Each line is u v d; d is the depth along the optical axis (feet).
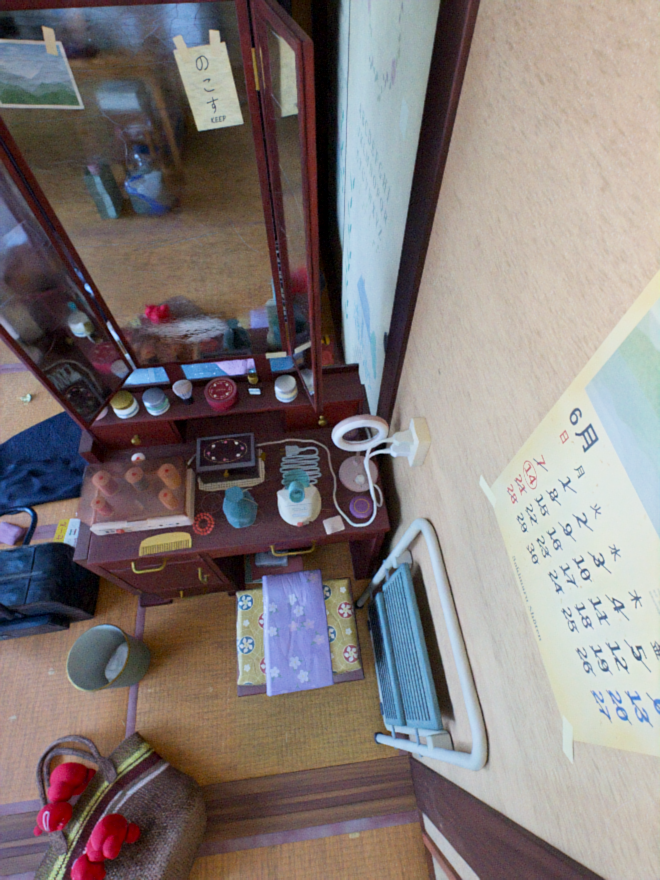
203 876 4.018
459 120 1.788
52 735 4.566
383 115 3.106
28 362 2.522
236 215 2.476
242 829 4.183
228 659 4.930
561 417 1.297
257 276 2.837
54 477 6.000
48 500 5.793
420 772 3.923
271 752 4.492
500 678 1.974
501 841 2.067
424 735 3.284
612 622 1.163
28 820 4.218
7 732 4.580
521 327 1.476
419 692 3.006
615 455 1.089
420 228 2.308
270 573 5.283
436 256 2.225
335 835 4.162
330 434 4.124
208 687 4.789
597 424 1.144
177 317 3.042
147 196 2.329
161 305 2.939
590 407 1.164
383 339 3.889
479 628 2.173
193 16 1.758
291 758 4.466
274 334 3.290
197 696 4.745
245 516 3.514
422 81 2.264
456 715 2.736
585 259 1.127
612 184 1.010
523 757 1.819
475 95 1.628
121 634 4.745
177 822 3.947
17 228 2.233
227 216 2.474
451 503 2.400
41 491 5.861
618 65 0.957
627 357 1.016
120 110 1.994
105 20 1.737
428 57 2.147
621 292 1.018
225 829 4.183
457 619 2.479
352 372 3.915
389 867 4.048
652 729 1.058
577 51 1.077
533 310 1.393
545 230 1.285
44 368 2.644
